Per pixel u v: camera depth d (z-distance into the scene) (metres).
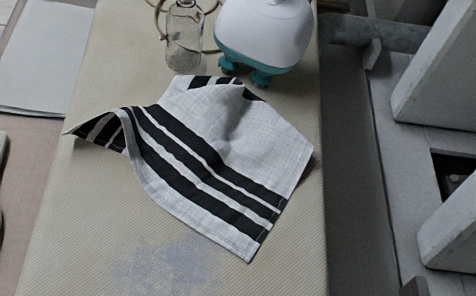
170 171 0.478
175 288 0.417
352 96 0.866
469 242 0.641
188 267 0.427
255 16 0.504
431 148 0.855
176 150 0.488
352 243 0.697
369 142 0.810
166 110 0.508
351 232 0.707
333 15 0.855
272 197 0.483
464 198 0.625
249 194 0.480
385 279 0.673
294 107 0.560
